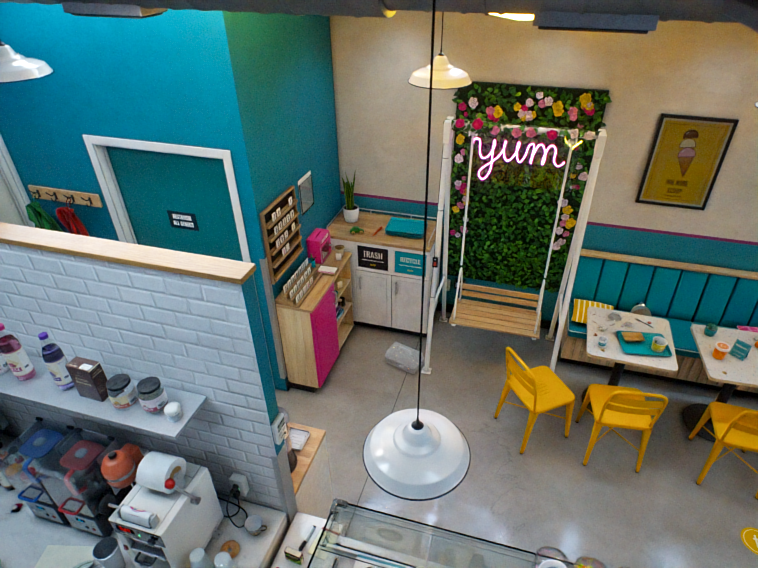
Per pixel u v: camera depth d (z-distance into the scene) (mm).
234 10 1952
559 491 3676
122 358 2212
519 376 3710
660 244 4391
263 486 2485
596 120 3929
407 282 4670
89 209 3904
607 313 4165
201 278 1805
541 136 3601
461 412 4279
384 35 4069
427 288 4649
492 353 4879
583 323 4540
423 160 4559
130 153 3595
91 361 2107
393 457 1632
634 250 4485
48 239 1958
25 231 2010
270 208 3603
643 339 3852
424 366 4665
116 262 1863
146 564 2148
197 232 3833
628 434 4095
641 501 3613
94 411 2122
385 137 4538
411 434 1632
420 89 4224
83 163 3665
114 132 3439
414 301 4769
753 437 3526
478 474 3790
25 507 2576
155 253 1874
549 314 5092
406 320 4924
